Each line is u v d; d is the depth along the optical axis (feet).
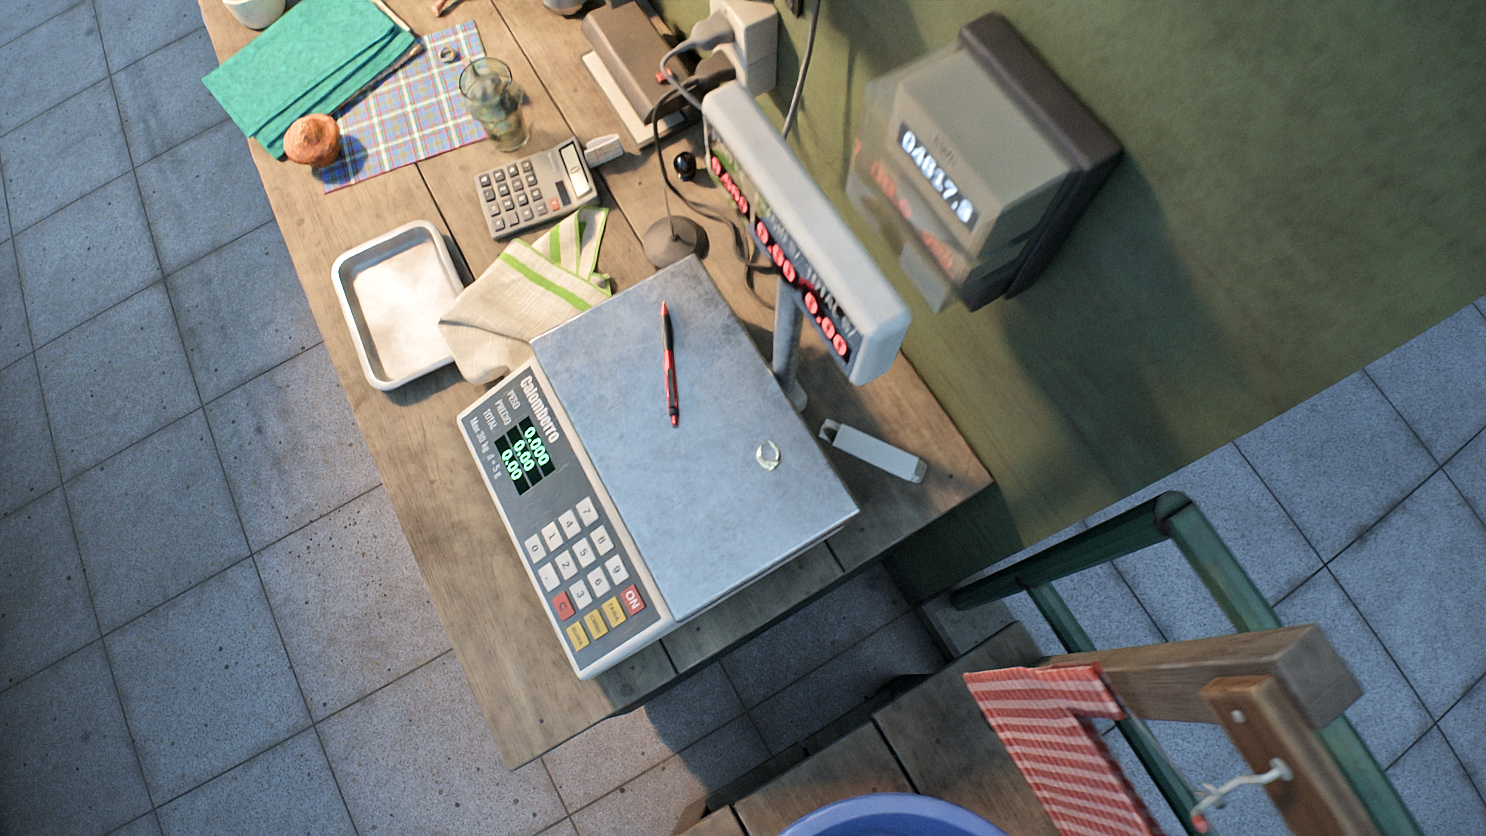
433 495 3.212
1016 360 2.516
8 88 7.924
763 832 2.940
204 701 5.596
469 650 2.987
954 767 2.986
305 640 5.735
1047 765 2.492
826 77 2.738
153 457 6.311
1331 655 1.487
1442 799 4.872
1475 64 0.938
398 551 5.947
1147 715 2.162
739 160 1.992
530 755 2.842
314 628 5.765
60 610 5.878
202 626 5.799
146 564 5.989
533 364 3.090
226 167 7.326
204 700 5.599
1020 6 1.714
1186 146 1.489
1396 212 1.151
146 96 7.722
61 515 6.164
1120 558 5.660
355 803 5.312
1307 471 5.797
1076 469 2.503
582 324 3.029
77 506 6.186
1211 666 1.728
